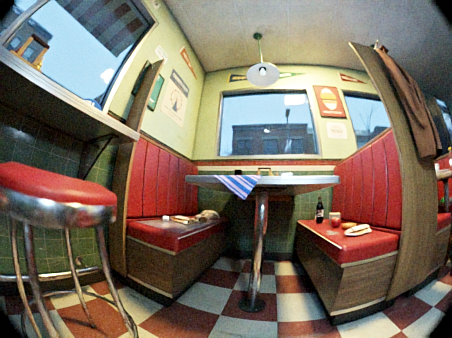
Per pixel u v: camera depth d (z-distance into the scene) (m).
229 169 1.754
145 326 0.356
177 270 0.636
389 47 0.826
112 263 0.667
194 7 1.112
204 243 0.985
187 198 1.512
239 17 1.253
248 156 1.738
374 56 0.515
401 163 0.388
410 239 0.278
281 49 1.663
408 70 0.903
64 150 0.487
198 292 0.762
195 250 0.846
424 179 0.304
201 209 1.728
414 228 0.282
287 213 1.465
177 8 1.099
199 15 1.232
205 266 0.977
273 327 0.423
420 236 0.247
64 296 0.259
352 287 0.353
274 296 0.714
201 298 0.696
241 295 0.753
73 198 0.148
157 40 1.074
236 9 1.142
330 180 0.511
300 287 0.776
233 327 0.447
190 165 1.661
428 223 0.236
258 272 0.671
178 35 1.389
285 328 0.400
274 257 1.378
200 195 1.774
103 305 0.375
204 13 1.207
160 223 0.870
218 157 1.836
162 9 0.990
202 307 0.604
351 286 0.357
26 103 0.186
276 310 0.563
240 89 2.002
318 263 0.686
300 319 0.443
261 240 0.715
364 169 0.795
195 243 0.805
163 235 0.654
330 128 1.529
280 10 1.068
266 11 1.121
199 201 1.759
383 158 0.578
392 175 0.485
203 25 1.386
